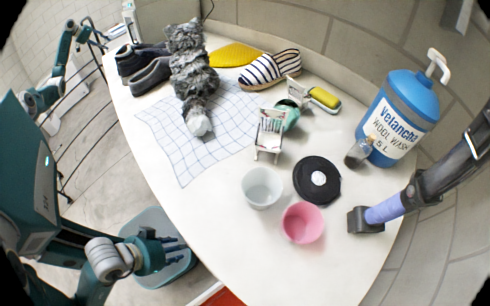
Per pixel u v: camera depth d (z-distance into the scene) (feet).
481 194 0.484
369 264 0.741
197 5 2.283
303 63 1.851
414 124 0.721
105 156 4.454
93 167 4.181
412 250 1.188
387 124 0.890
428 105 0.614
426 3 0.470
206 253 0.815
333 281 0.711
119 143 4.772
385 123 0.903
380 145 1.004
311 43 1.658
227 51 2.065
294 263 0.792
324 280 0.721
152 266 0.866
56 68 1.069
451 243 0.639
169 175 1.078
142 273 0.820
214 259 0.799
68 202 3.153
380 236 0.838
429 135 1.122
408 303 0.628
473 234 0.392
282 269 0.775
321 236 0.876
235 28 2.216
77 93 5.976
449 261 0.525
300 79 1.751
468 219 0.553
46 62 3.789
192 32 1.190
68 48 1.165
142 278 2.079
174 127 1.316
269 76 1.529
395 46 0.988
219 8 2.198
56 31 3.290
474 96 0.495
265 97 1.542
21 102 0.405
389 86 0.806
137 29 1.863
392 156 0.984
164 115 1.395
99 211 3.409
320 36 1.518
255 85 1.521
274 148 1.045
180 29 1.164
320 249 0.832
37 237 0.322
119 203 3.643
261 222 0.931
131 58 1.664
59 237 0.765
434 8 0.436
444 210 1.028
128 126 1.326
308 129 1.336
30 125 0.497
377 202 0.979
